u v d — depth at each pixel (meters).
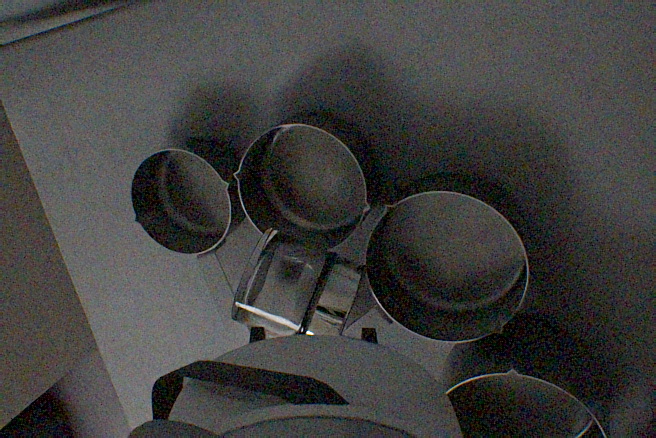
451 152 0.346
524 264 0.352
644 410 0.359
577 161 0.330
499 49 0.325
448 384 0.330
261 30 0.354
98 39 0.382
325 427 0.136
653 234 0.331
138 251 0.418
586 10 0.309
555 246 0.346
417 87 0.341
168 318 0.427
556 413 0.373
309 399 0.145
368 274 0.344
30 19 0.420
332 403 0.145
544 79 0.323
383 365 0.183
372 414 0.142
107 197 0.412
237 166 0.372
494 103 0.333
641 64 0.310
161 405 0.196
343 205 0.370
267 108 0.366
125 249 0.420
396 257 0.371
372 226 0.370
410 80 0.341
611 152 0.325
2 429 1.600
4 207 1.401
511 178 0.342
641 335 0.348
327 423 0.137
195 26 0.363
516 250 0.351
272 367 0.177
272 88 0.362
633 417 0.362
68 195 0.420
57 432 1.711
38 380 1.406
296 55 0.353
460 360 0.344
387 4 0.333
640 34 0.306
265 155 0.373
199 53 0.367
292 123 0.333
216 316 0.417
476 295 0.365
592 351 0.357
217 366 0.177
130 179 0.404
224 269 0.405
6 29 0.437
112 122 0.395
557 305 0.355
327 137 0.361
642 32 0.306
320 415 0.140
